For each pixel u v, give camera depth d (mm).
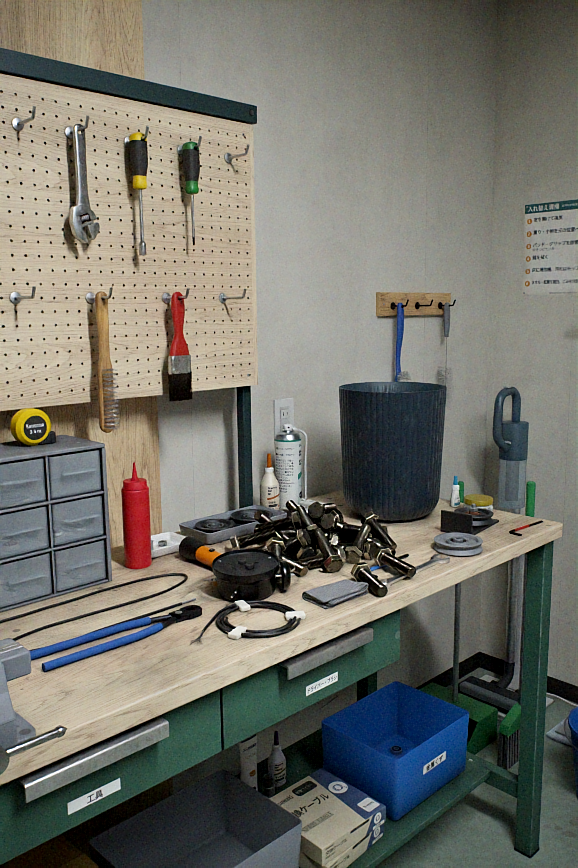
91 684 1035
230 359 1739
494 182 2624
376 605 1320
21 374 1401
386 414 1712
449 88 2401
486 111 2554
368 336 2259
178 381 1589
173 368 1576
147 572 1474
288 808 1689
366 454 1750
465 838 1969
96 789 983
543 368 2579
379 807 1689
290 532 1605
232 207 1696
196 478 1871
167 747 1058
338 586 1355
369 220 2207
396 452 1726
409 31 2239
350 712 1970
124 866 1550
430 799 1841
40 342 1419
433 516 1847
